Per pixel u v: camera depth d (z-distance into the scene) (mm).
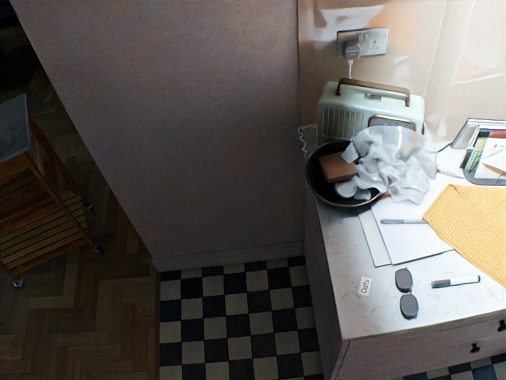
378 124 1165
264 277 2072
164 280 2106
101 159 1436
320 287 1521
